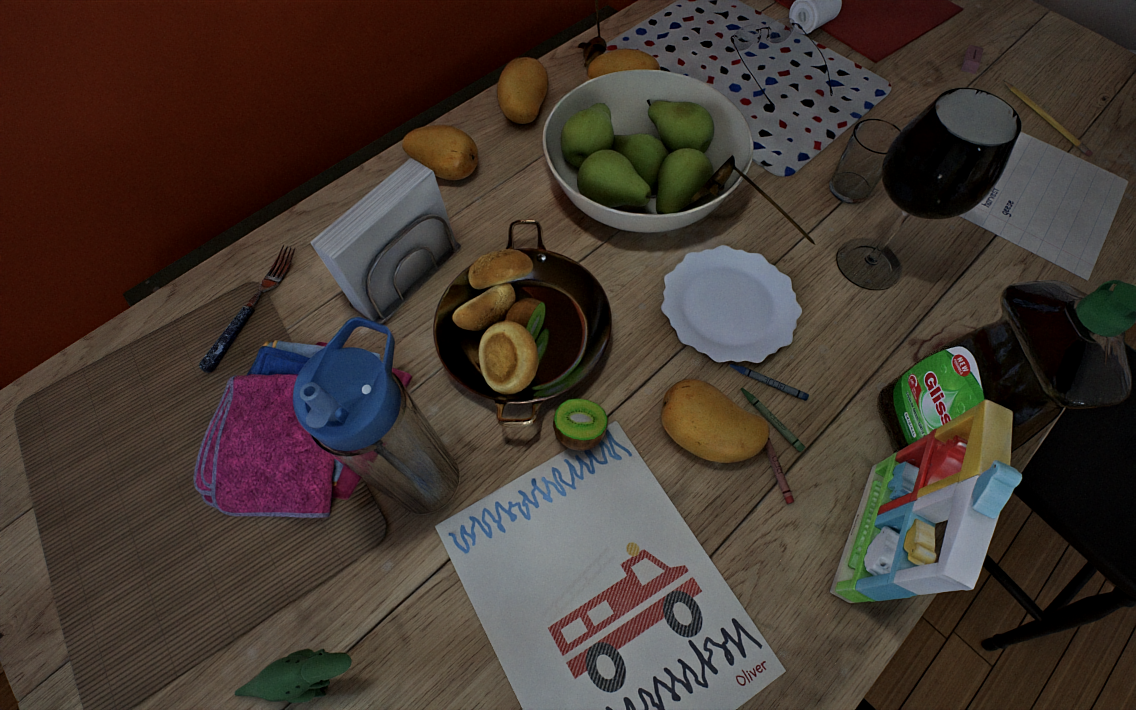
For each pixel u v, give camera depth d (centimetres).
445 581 53.0
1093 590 119.6
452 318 64.8
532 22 146.4
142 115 98.0
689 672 48.9
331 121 125.0
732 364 62.5
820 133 79.7
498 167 78.2
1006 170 76.2
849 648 49.6
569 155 70.4
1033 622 102.0
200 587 52.8
